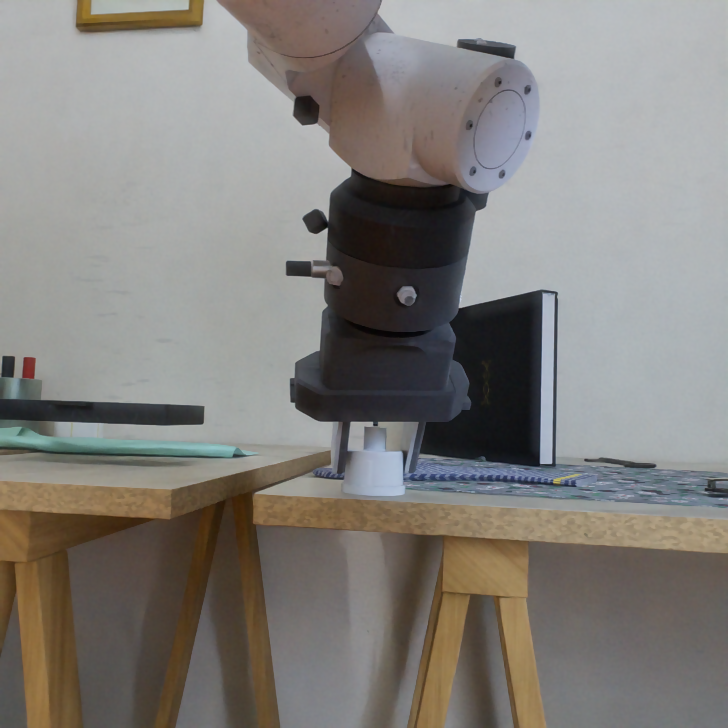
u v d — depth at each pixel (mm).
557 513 446
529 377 832
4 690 1210
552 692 1076
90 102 1277
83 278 1251
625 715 1058
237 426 1186
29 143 1289
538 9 1167
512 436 853
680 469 889
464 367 957
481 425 911
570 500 497
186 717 1158
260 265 1203
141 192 1248
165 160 1246
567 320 1118
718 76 1114
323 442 1161
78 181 1268
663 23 1134
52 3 1305
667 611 1061
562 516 446
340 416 449
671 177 1112
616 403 1097
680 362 1088
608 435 1095
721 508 483
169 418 639
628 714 1058
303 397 449
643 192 1117
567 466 847
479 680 1094
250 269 1205
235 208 1218
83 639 1196
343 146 383
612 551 1080
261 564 1160
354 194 385
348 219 379
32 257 1269
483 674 1094
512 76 325
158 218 1239
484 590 484
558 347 1117
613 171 1127
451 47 344
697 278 1094
